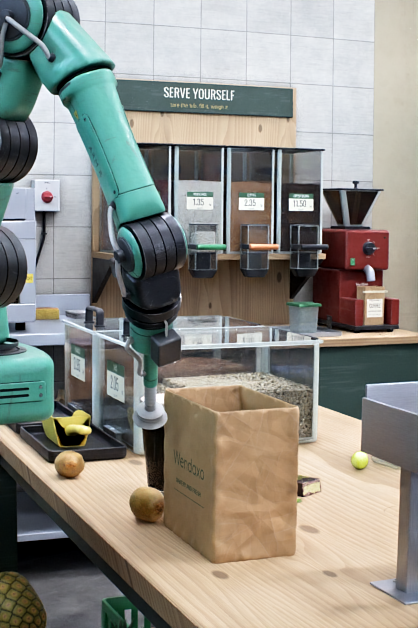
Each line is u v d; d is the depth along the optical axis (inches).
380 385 51.75
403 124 192.11
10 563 93.42
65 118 170.62
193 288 179.69
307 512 64.21
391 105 190.96
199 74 177.87
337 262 177.31
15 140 53.80
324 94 186.16
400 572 50.41
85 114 50.84
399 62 190.87
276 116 182.04
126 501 66.28
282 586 51.34
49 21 51.45
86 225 173.25
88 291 174.24
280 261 184.85
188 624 47.42
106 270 166.36
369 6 187.91
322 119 186.40
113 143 50.49
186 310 179.56
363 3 187.45
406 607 48.49
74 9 53.28
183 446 58.29
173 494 59.86
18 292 56.49
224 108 178.60
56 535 150.88
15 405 53.34
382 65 189.71
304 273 170.82
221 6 178.25
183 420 58.20
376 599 49.55
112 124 50.69
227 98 178.64
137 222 50.21
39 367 53.87
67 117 170.72
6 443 82.31
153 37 174.59
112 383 82.47
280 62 182.79
